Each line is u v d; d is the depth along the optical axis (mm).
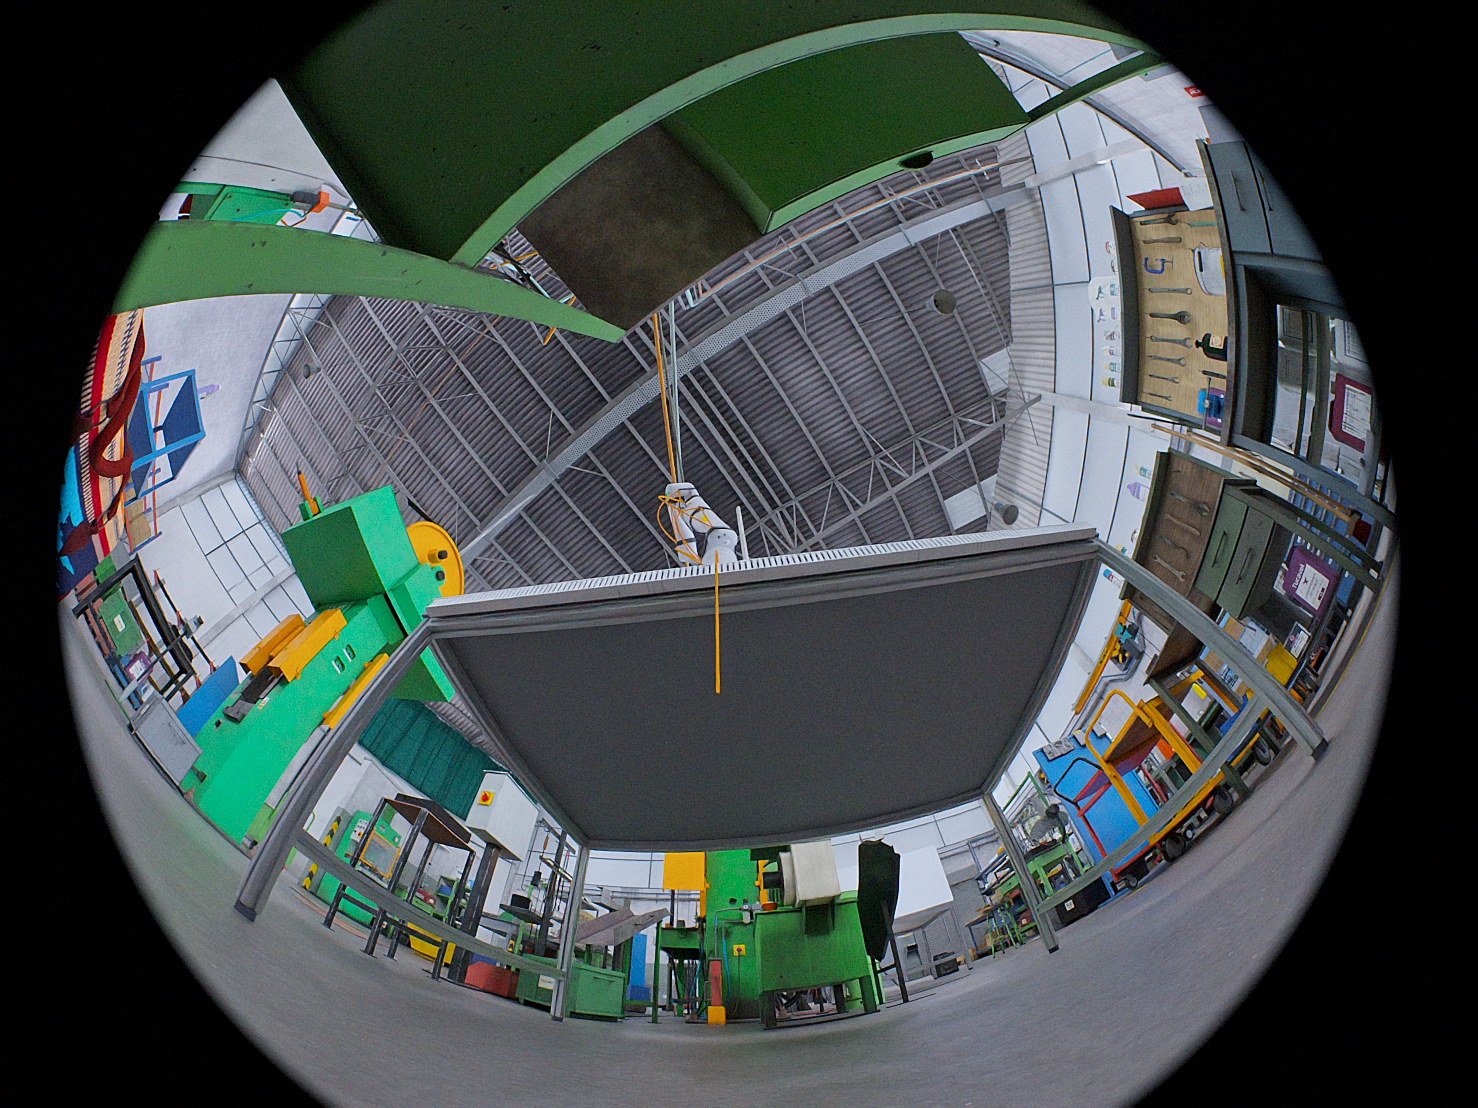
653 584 795
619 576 829
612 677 939
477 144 137
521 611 822
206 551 4765
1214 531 779
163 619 770
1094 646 6115
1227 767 589
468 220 172
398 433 7957
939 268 6699
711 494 10446
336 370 6679
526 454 9067
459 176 150
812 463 10014
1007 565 787
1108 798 1811
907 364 8209
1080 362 5260
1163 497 1347
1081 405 5520
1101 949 296
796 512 10879
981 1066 110
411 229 164
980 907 7244
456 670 907
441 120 114
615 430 9319
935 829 10192
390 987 284
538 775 1171
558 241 570
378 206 141
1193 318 753
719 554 999
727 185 511
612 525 10212
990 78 248
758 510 10811
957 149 435
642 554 10714
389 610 2492
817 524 11040
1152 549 1485
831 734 1077
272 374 5571
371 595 2425
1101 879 1465
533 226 545
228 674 1473
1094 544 762
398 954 1027
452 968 944
